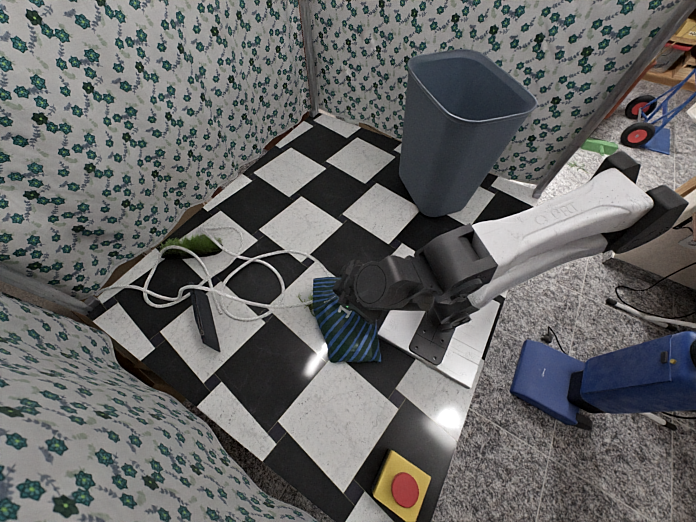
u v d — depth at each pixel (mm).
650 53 505
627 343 1447
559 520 1087
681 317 1511
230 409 521
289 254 702
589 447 1211
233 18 649
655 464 1180
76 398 312
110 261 662
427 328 573
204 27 593
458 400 528
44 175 481
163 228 719
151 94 561
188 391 537
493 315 598
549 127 689
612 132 2391
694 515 1094
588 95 612
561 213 319
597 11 515
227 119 752
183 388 540
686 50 2564
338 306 546
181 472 333
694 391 758
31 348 386
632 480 1152
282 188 824
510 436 1233
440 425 507
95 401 332
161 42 538
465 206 786
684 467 1174
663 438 1228
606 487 1140
